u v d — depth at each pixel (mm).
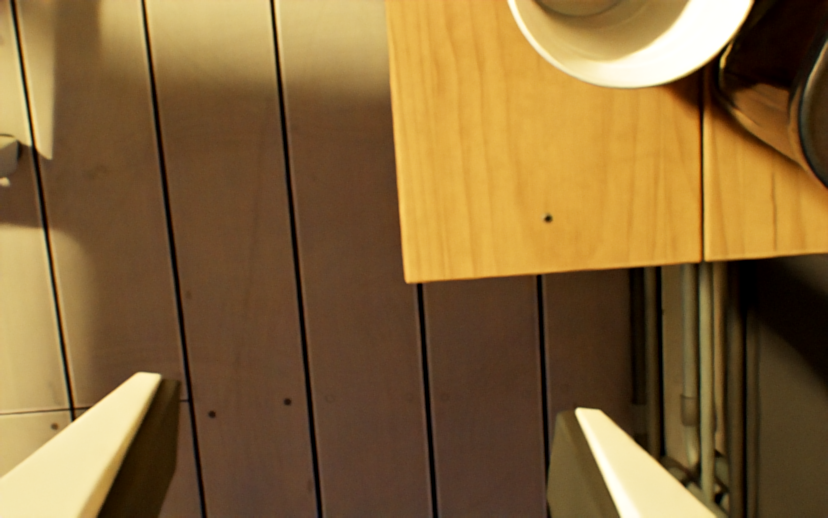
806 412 1050
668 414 1490
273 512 1502
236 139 1387
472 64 502
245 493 1495
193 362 1451
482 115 508
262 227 1414
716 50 395
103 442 103
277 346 1450
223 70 1368
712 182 519
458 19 498
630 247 524
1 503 89
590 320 1457
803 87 382
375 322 1448
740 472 1169
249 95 1376
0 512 87
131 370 1451
